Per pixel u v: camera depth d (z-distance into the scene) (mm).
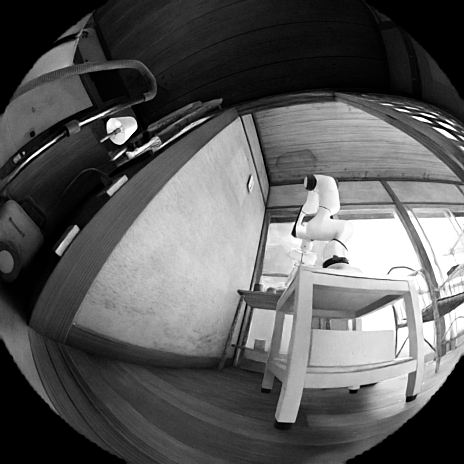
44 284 178
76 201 501
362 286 349
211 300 813
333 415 193
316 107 1482
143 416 118
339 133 1616
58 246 223
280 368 317
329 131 1645
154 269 491
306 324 309
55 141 233
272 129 1850
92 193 712
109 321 315
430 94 394
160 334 473
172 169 564
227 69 1375
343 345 309
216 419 181
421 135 231
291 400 200
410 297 294
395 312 720
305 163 2078
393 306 753
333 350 306
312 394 407
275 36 967
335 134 1645
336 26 650
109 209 343
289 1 552
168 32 1001
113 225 354
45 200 365
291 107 1574
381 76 881
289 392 213
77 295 243
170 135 668
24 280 256
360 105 563
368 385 387
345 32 668
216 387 395
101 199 373
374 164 1715
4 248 128
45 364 75
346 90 836
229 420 186
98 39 806
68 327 201
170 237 571
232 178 1127
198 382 399
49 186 376
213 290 839
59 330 178
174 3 638
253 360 1016
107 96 1709
